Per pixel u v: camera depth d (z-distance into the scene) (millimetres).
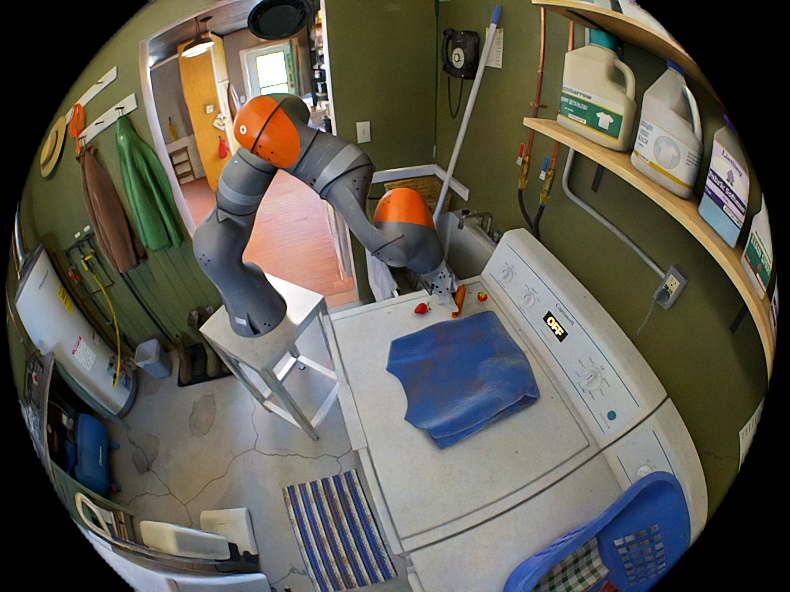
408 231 603
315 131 528
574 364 667
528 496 518
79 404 1223
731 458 213
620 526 355
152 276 1448
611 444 550
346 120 1287
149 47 1420
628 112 381
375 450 614
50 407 804
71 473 679
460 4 806
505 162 1041
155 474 1231
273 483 1311
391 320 872
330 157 545
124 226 1104
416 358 758
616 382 551
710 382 392
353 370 759
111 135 801
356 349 805
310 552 1060
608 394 568
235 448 1431
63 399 1023
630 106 369
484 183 1228
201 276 1598
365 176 575
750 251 173
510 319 864
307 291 1152
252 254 2667
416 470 579
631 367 530
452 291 841
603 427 567
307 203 3309
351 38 987
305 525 1160
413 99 1300
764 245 115
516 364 680
